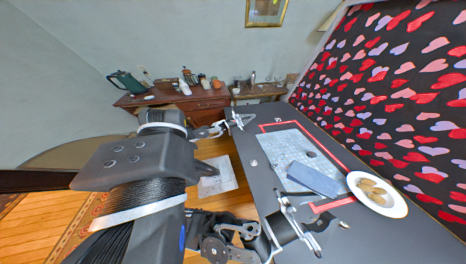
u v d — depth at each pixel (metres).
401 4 0.353
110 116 0.922
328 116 0.684
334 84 0.605
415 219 0.396
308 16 0.829
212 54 0.955
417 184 0.413
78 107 0.726
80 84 0.768
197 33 0.804
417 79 0.359
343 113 0.597
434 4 0.305
